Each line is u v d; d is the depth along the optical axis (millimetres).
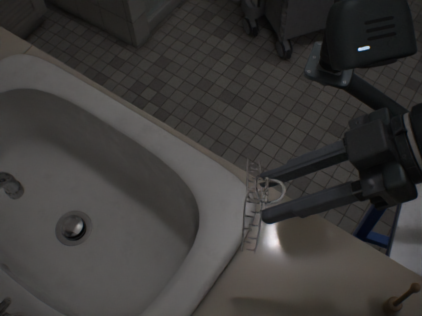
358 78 626
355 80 622
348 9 460
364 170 425
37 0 1935
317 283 655
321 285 654
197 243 673
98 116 783
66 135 893
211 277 648
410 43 476
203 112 1837
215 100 1864
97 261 802
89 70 1955
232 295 651
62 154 898
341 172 1698
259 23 2054
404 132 403
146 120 773
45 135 902
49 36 2057
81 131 860
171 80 1916
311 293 649
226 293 652
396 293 644
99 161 879
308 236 689
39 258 803
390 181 405
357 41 467
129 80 1922
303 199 463
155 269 787
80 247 815
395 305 608
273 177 497
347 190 438
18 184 626
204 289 640
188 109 1847
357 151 412
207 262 658
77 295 769
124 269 792
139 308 748
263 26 2046
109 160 867
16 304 634
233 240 672
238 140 1773
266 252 679
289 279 659
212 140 1776
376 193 410
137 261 798
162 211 831
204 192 709
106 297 768
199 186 714
